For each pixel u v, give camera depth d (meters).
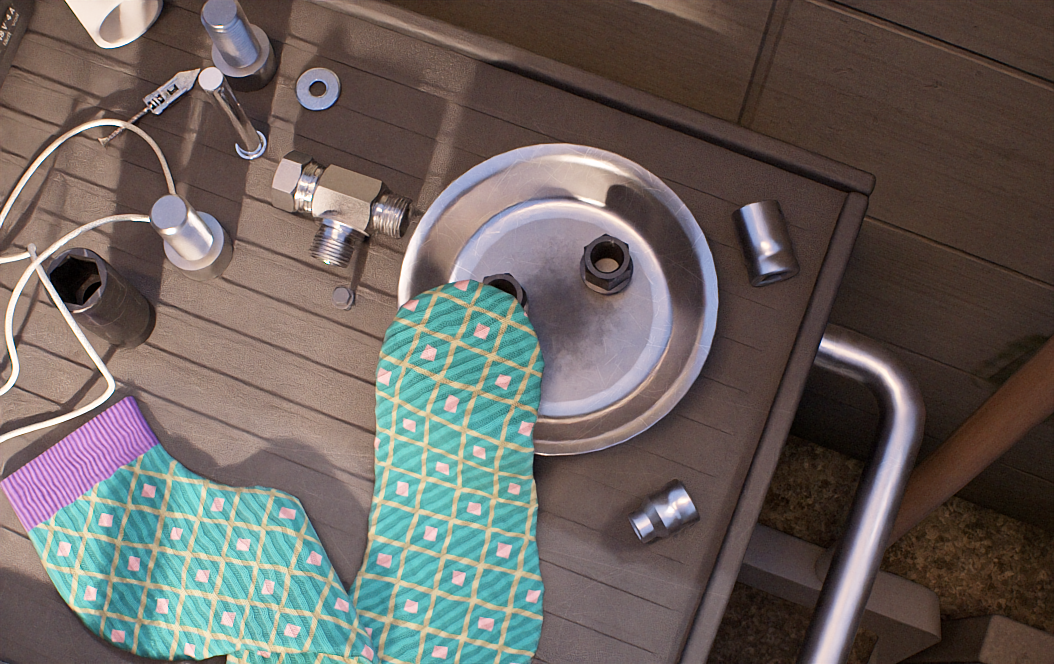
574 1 0.758
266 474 0.686
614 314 0.690
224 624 0.658
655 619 0.670
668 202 0.677
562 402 0.681
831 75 0.727
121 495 0.679
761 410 0.690
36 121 0.725
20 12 0.719
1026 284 0.897
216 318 0.703
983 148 0.738
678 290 0.687
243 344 0.699
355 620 0.653
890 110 0.739
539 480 0.684
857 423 1.433
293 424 0.691
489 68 0.729
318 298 0.704
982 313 0.981
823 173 0.703
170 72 0.731
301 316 0.702
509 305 0.659
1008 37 0.622
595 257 0.684
